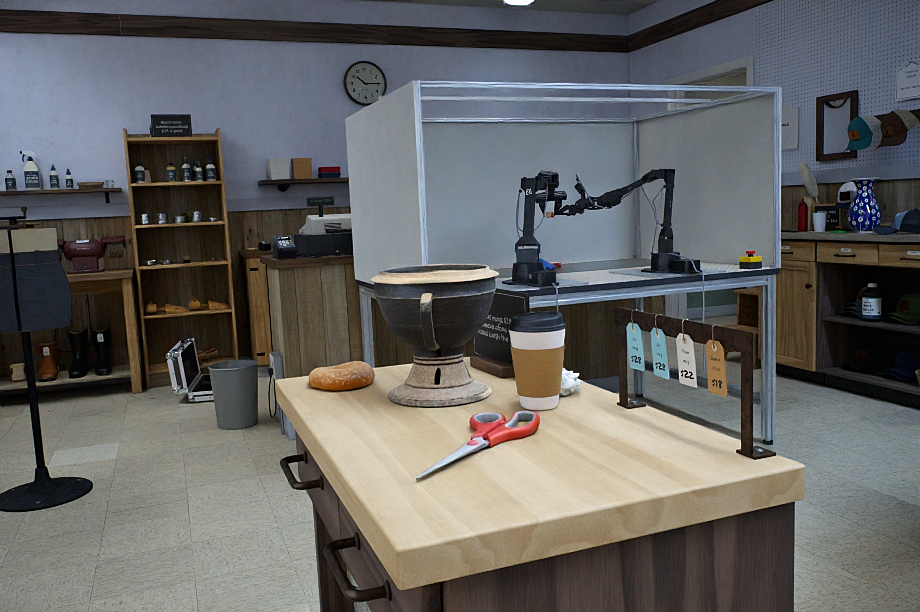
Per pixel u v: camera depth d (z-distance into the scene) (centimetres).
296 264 382.6
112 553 267.0
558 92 653.1
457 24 615.4
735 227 365.9
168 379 535.8
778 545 68.0
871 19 446.1
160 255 549.2
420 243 281.5
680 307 648.9
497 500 61.8
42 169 520.5
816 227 458.3
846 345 455.7
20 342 525.8
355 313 398.7
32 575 252.8
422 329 88.2
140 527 288.8
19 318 314.0
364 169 348.1
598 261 425.2
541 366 86.4
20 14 505.3
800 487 66.7
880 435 357.3
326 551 73.0
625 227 437.7
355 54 588.6
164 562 258.2
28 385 321.4
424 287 89.1
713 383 72.6
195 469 353.3
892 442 346.7
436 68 612.7
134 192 539.2
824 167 486.7
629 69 674.7
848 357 457.2
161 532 283.3
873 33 445.7
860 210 419.0
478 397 93.6
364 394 99.9
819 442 351.4
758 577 67.5
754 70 535.8
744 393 68.9
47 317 313.1
